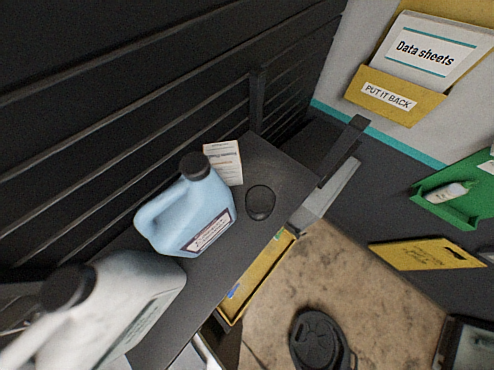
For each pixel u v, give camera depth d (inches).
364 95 28.21
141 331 12.60
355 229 61.73
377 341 54.40
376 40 25.18
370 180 42.72
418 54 21.49
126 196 16.11
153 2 9.30
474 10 18.29
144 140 14.33
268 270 43.99
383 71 24.92
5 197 9.66
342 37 27.69
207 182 10.63
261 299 60.27
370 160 39.01
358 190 47.85
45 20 7.16
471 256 35.41
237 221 18.78
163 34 10.66
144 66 10.80
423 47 20.83
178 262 16.91
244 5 13.28
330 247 68.13
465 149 26.39
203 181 10.48
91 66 9.05
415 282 57.98
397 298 59.71
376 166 38.97
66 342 8.15
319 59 29.25
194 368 27.08
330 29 25.73
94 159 11.97
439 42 19.77
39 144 9.37
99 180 13.17
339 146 16.28
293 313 58.21
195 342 28.67
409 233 45.42
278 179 21.22
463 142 26.02
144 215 9.51
